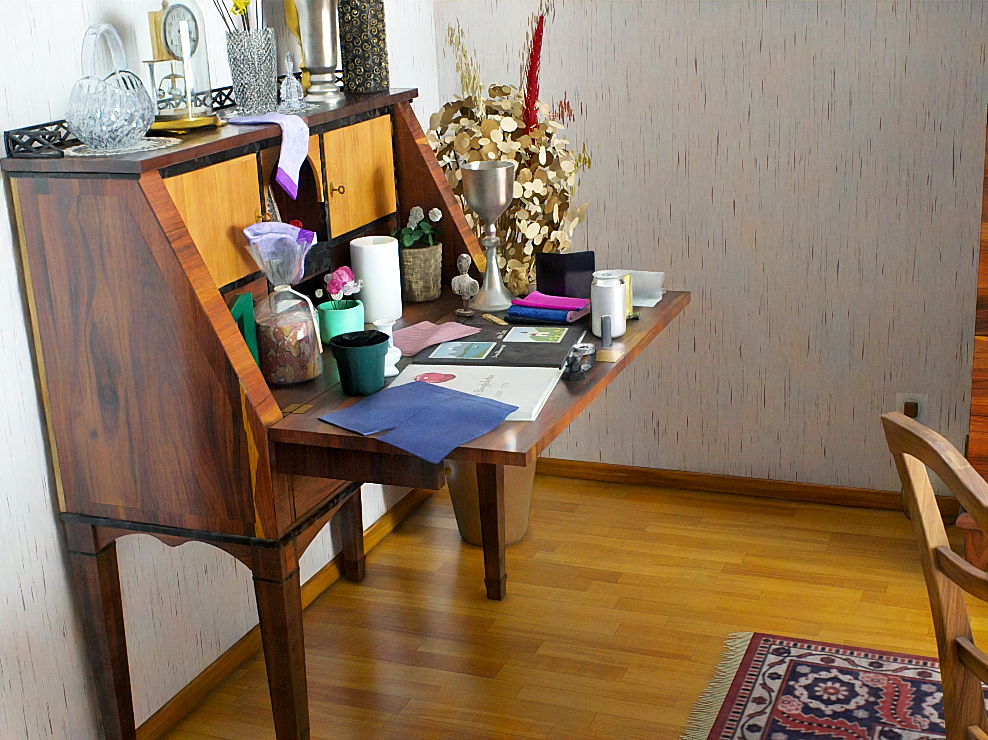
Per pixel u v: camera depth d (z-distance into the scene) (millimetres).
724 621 3232
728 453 3945
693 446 3980
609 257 3906
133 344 2325
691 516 3828
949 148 3475
